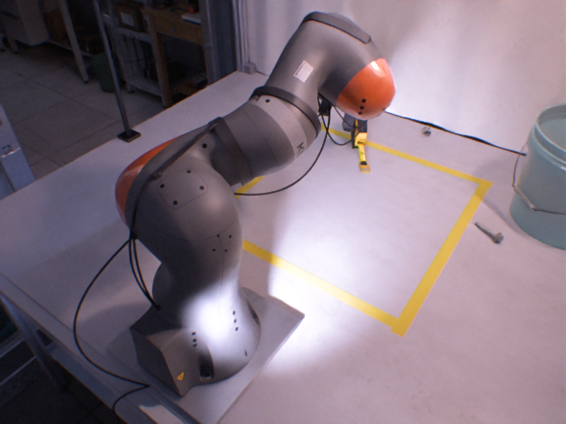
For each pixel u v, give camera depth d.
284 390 0.926
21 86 3.919
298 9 1.754
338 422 0.877
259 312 1.050
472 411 0.892
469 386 0.930
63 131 3.367
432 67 1.580
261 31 1.914
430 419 0.881
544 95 1.417
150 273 1.161
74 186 1.431
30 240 1.253
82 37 3.953
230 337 0.901
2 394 1.854
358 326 1.039
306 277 1.148
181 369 0.876
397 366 0.965
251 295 1.087
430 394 0.918
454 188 1.414
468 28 1.445
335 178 1.455
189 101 1.843
